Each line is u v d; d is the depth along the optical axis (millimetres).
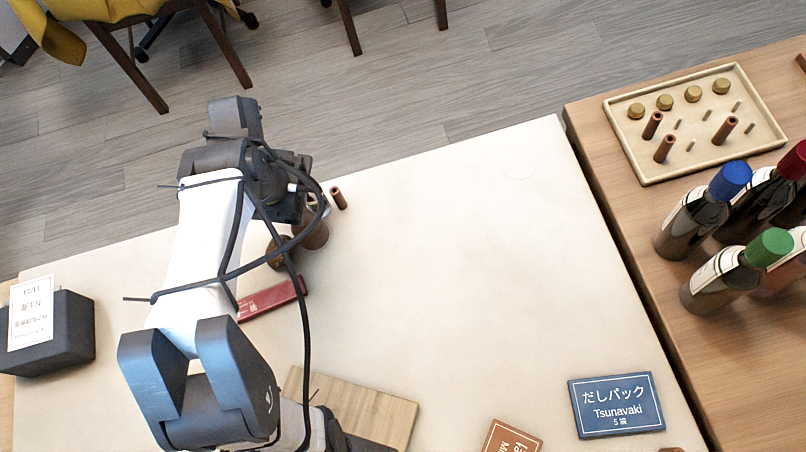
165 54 2236
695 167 885
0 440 923
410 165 998
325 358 884
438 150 1002
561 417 804
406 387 850
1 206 2052
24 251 1963
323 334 899
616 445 781
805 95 927
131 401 899
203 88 2141
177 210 1944
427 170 990
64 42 1722
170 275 475
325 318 909
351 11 2193
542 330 856
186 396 458
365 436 815
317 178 1919
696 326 809
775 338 789
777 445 738
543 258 899
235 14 1737
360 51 2083
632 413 781
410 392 846
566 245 903
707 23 1951
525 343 851
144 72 2213
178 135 2070
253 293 943
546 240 910
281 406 572
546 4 2079
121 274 991
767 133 904
